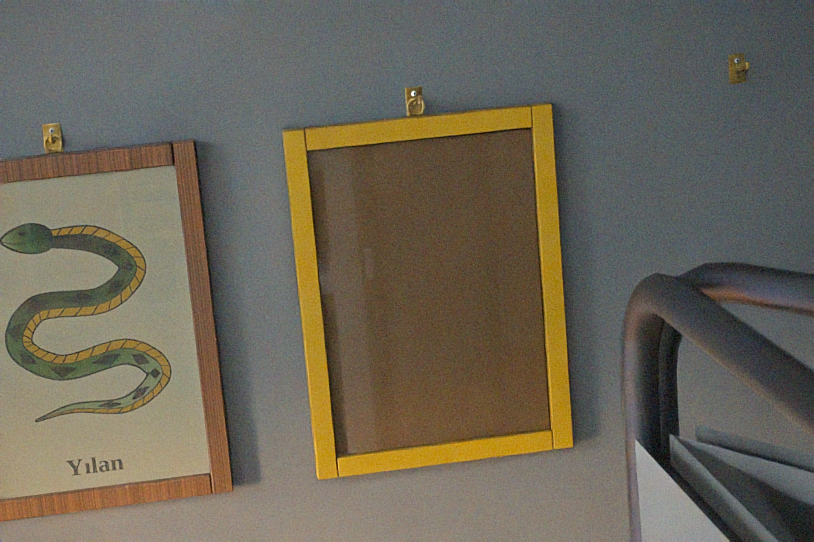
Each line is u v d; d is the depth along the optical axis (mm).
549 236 1608
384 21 1562
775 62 1627
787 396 682
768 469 879
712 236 1655
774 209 1659
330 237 1586
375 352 1618
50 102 1533
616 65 1604
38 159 1521
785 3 1616
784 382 690
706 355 1681
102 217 1548
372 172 1579
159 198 1552
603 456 1688
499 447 1649
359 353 1616
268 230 1588
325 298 1599
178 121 1554
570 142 1614
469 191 1596
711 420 1697
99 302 1565
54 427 1586
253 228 1586
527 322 1633
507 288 1623
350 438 1633
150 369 1587
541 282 1624
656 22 1601
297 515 1653
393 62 1572
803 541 871
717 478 909
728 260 1663
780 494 876
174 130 1555
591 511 1699
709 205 1648
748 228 1659
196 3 1533
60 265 1553
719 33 1612
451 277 1612
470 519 1681
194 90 1550
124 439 1598
